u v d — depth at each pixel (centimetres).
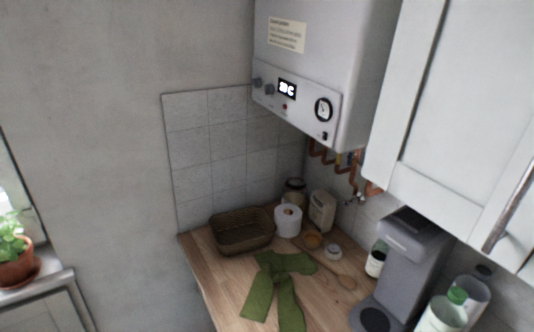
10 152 90.0
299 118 78.9
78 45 75.3
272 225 117.1
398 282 86.5
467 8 40.7
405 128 52.1
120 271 113.7
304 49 72.5
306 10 68.8
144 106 90.6
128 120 90.0
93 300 113.2
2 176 90.0
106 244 105.3
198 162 108.9
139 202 104.6
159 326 139.6
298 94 76.9
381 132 56.7
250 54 101.2
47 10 69.3
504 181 40.9
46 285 96.1
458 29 42.2
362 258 113.6
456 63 43.5
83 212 95.7
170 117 95.7
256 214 126.2
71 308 105.1
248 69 103.3
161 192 107.4
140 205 105.3
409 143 53.0
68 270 100.8
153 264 120.7
